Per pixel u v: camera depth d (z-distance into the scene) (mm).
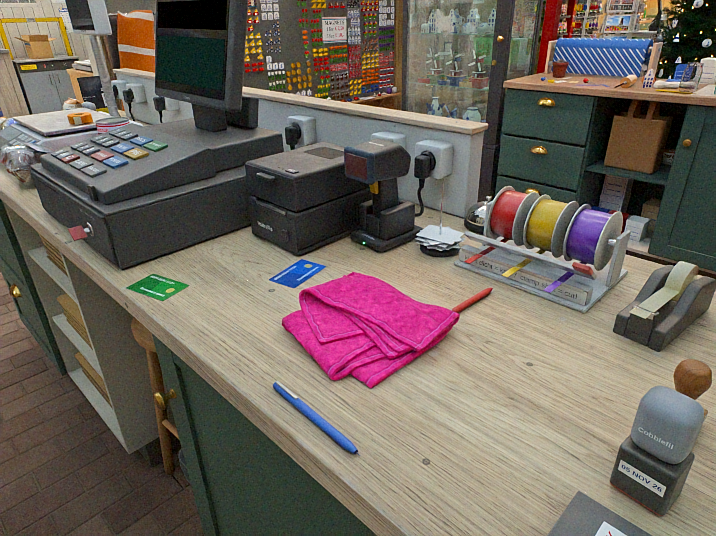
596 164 2767
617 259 728
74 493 1540
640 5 3395
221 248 913
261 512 774
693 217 2422
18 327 2360
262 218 912
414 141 1031
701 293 640
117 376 1426
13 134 1463
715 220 2362
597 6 3883
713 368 588
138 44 3412
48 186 978
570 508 413
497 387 567
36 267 1676
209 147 924
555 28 4411
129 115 2032
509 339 646
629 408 534
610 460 475
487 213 851
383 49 5181
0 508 1503
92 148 1001
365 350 608
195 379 755
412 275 804
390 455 485
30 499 1526
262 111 1373
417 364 606
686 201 2419
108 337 1370
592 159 2763
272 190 863
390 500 442
